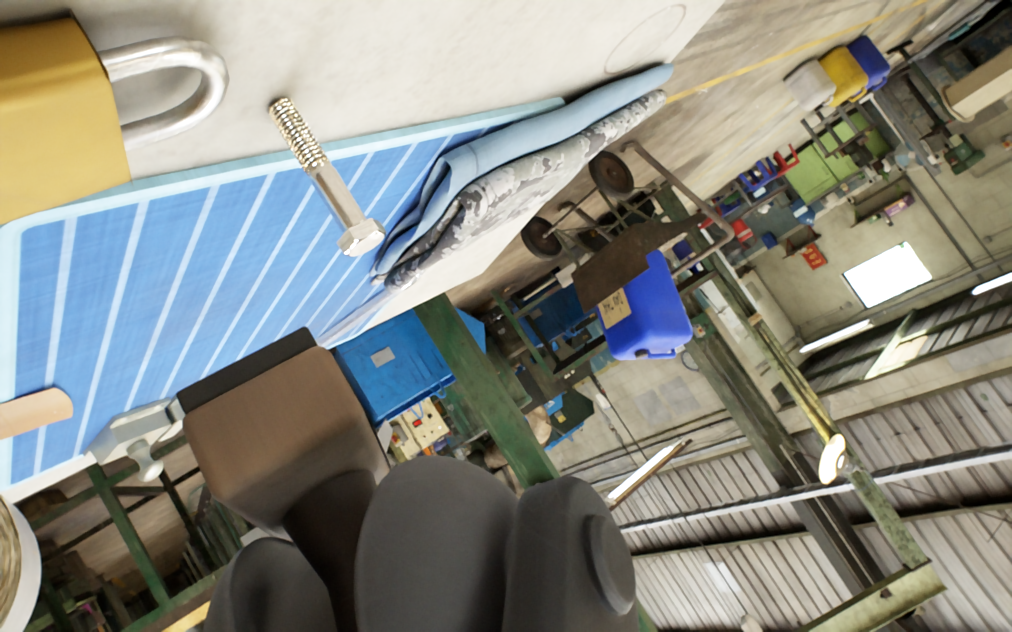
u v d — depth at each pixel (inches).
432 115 12.03
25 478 16.70
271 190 10.76
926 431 296.44
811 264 449.91
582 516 3.39
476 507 3.50
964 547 305.17
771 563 402.50
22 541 11.17
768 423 348.38
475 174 13.49
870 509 227.69
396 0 8.56
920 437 300.14
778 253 467.46
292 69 8.61
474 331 161.12
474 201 14.03
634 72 16.25
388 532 3.27
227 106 8.52
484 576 3.27
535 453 141.53
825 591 379.18
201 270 11.91
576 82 14.64
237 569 3.87
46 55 5.76
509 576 3.06
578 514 3.35
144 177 8.85
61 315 10.47
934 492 305.47
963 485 293.64
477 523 3.43
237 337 16.38
